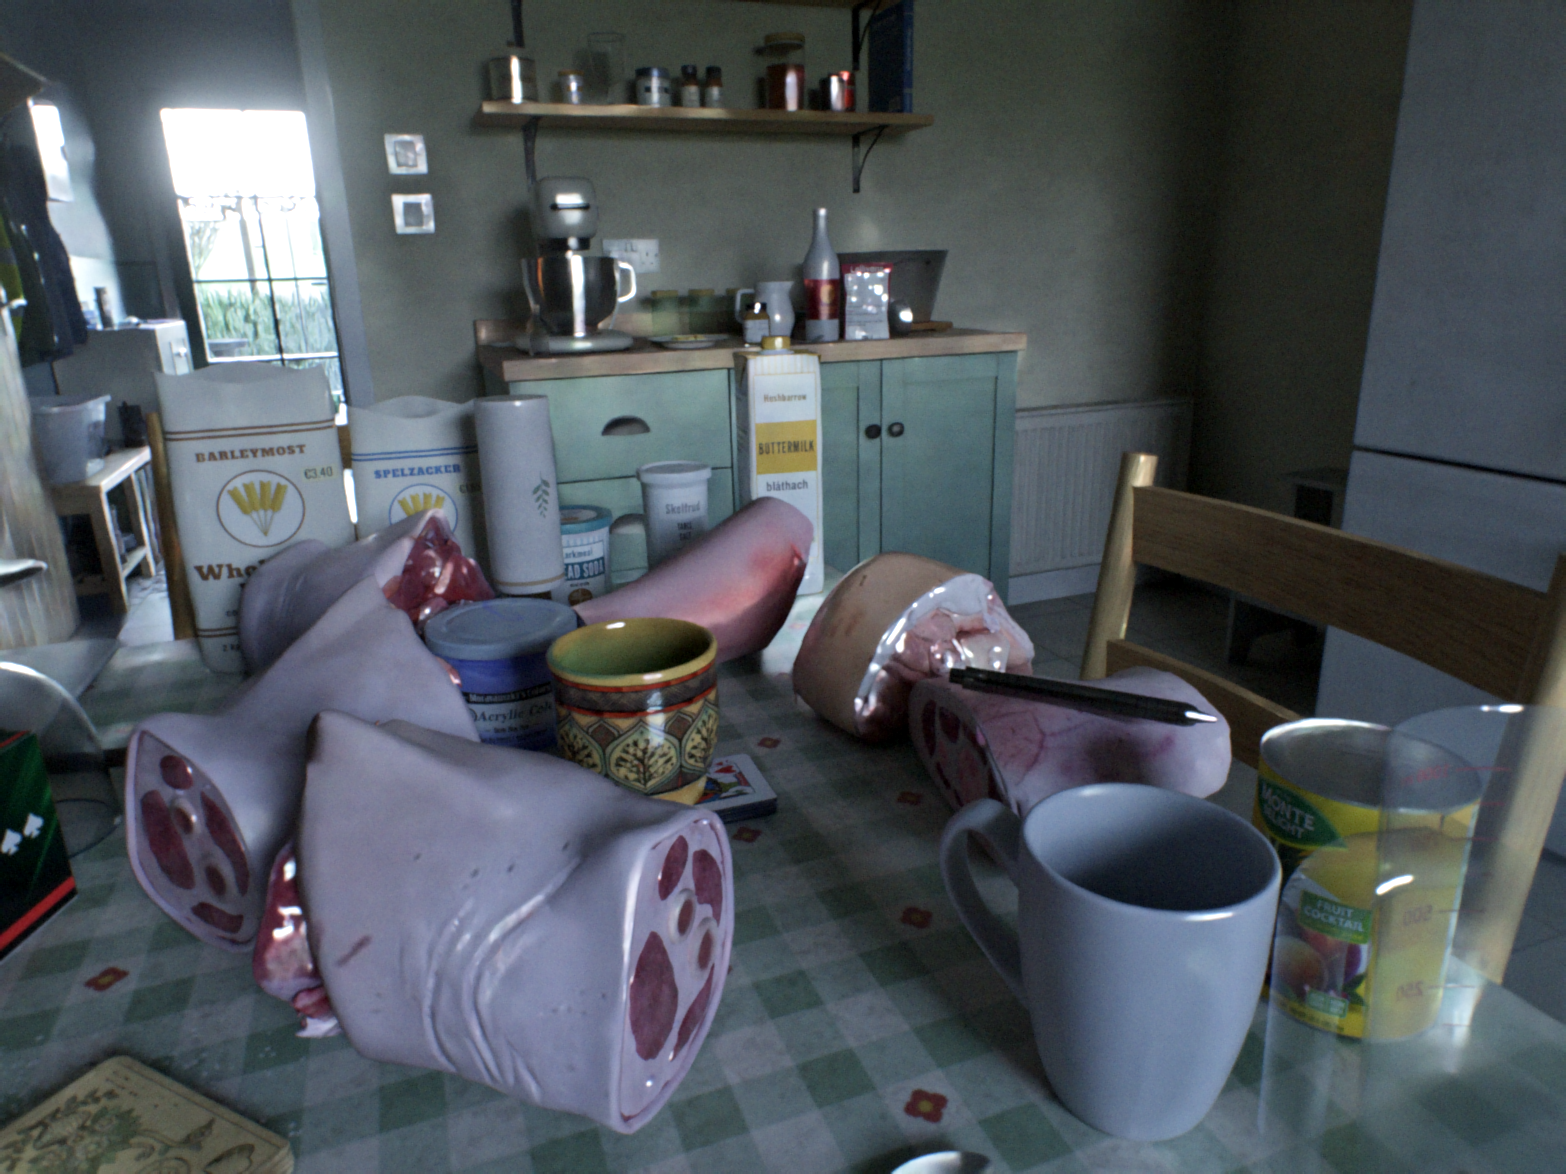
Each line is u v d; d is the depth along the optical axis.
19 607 2.760
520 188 2.422
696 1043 0.392
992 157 2.835
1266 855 0.336
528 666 0.631
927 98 2.723
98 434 3.486
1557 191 1.622
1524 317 1.693
